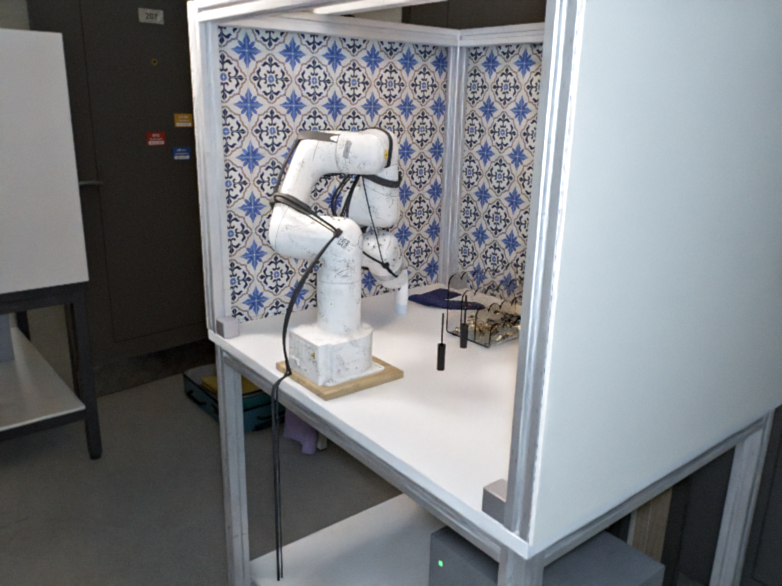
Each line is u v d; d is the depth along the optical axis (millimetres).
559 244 676
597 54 639
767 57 856
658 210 776
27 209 2189
